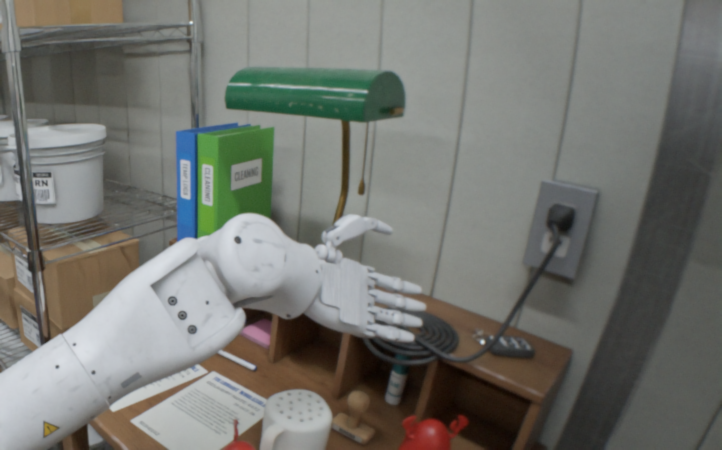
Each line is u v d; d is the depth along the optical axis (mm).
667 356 456
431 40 631
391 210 770
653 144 428
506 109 571
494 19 546
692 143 170
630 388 218
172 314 434
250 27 907
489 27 556
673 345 448
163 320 422
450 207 681
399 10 656
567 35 477
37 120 1394
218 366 907
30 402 411
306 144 882
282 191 962
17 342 1511
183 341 421
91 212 1115
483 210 637
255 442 718
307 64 829
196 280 432
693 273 417
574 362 564
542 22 497
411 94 684
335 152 833
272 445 601
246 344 966
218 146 792
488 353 579
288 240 458
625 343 217
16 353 1389
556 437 601
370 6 693
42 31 910
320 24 779
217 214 838
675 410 454
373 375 829
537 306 597
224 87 1012
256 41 906
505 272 629
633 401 500
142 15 1159
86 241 1193
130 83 1279
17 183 1109
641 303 207
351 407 679
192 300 429
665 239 190
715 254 392
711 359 411
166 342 422
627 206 469
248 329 997
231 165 823
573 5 459
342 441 695
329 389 810
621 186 471
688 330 431
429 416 672
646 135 432
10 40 797
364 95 517
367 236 824
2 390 420
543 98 525
